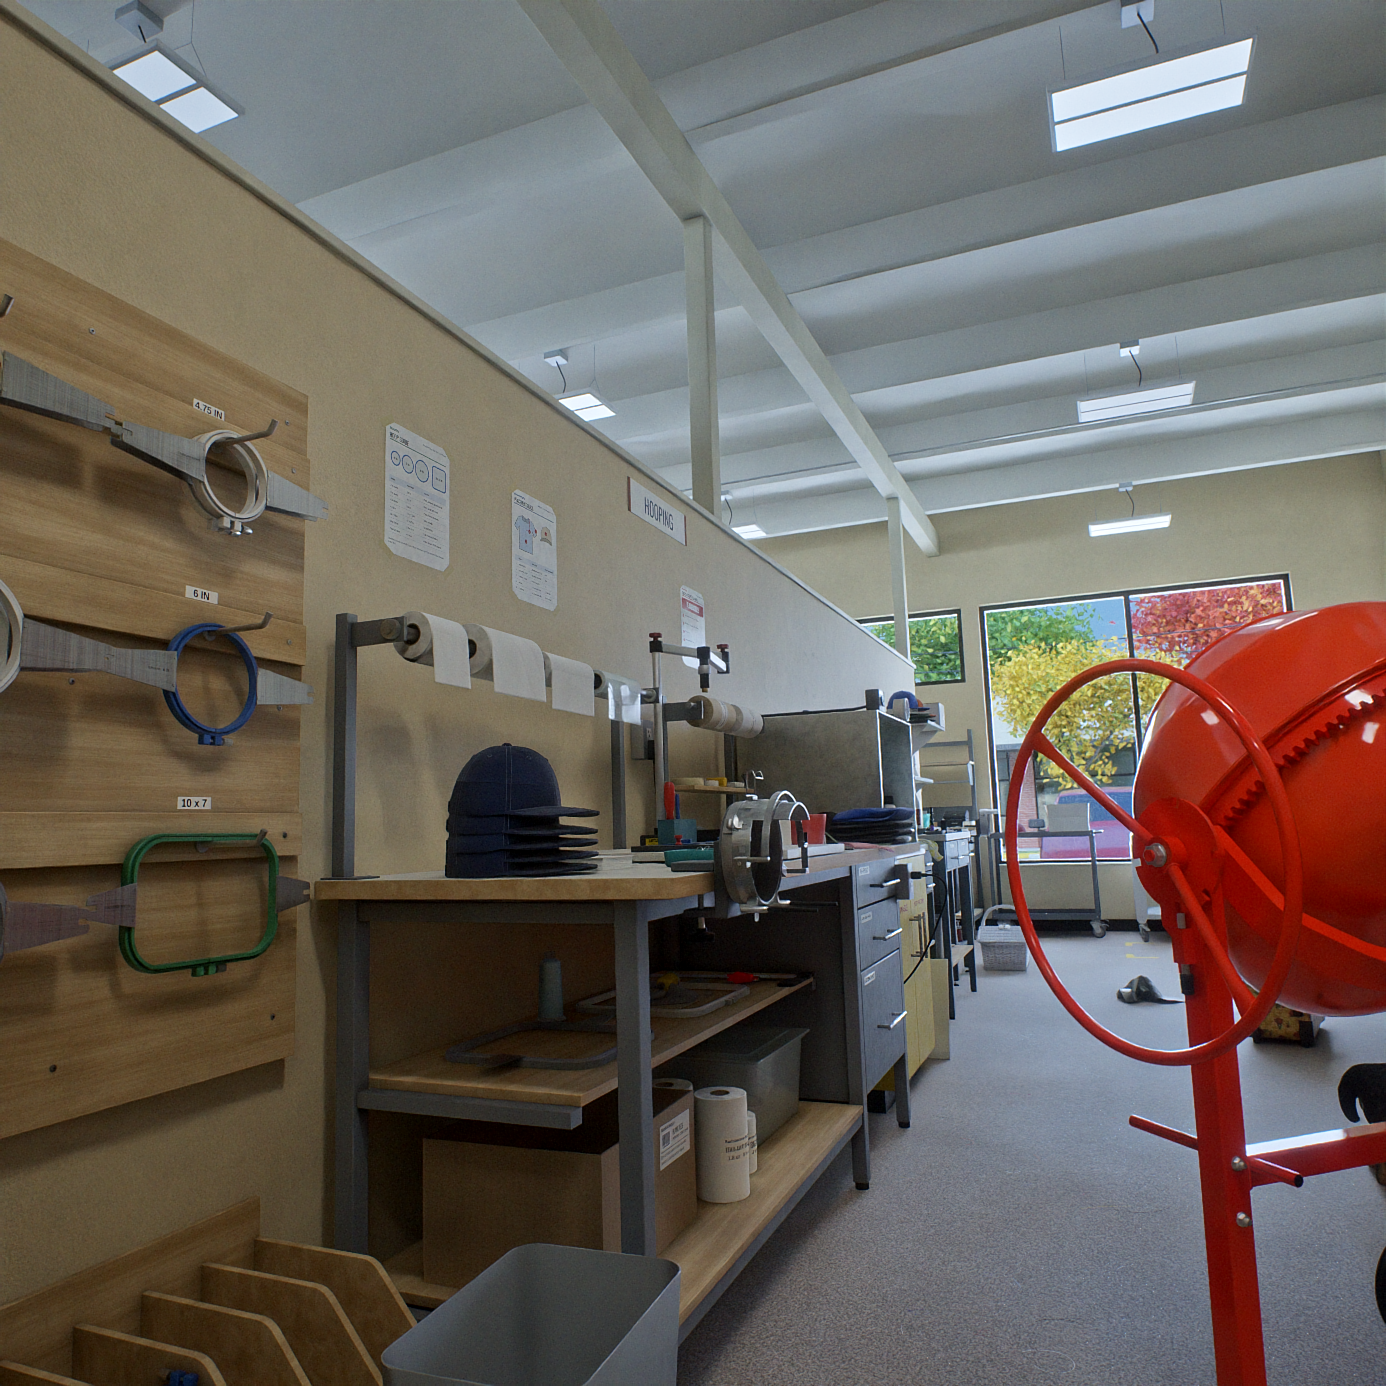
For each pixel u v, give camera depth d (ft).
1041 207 15.191
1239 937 4.556
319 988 5.783
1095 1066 12.832
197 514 5.114
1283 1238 7.449
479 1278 4.434
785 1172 7.188
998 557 30.035
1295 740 4.283
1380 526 26.266
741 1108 6.780
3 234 4.396
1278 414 24.641
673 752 10.753
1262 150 14.058
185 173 5.352
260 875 5.303
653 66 12.768
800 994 9.316
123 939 4.418
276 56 12.379
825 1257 7.428
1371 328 20.297
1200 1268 7.014
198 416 5.094
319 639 6.015
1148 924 27.339
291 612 5.662
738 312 17.077
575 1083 5.435
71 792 4.369
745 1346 6.179
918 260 15.731
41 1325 4.058
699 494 12.769
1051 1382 5.658
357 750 6.242
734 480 26.197
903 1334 6.261
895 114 13.774
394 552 6.724
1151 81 10.308
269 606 5.514
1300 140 13.879
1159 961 21.735
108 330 4.717
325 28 11.974
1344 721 4.234
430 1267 5.562
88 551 4.536
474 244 16.546
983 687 29.806
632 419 22.583
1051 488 27.253
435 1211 5.589
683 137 12.603
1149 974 20.026
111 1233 4.484
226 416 5.338
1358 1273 6.830
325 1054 5.782
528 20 11.967
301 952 5.679
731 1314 6.597
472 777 5.540
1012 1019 16.028
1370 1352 5.822
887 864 10.530
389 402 6.804
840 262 16.372
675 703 10.088
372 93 13.070
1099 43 12.571
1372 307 19.438
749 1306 6.700
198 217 5.412
